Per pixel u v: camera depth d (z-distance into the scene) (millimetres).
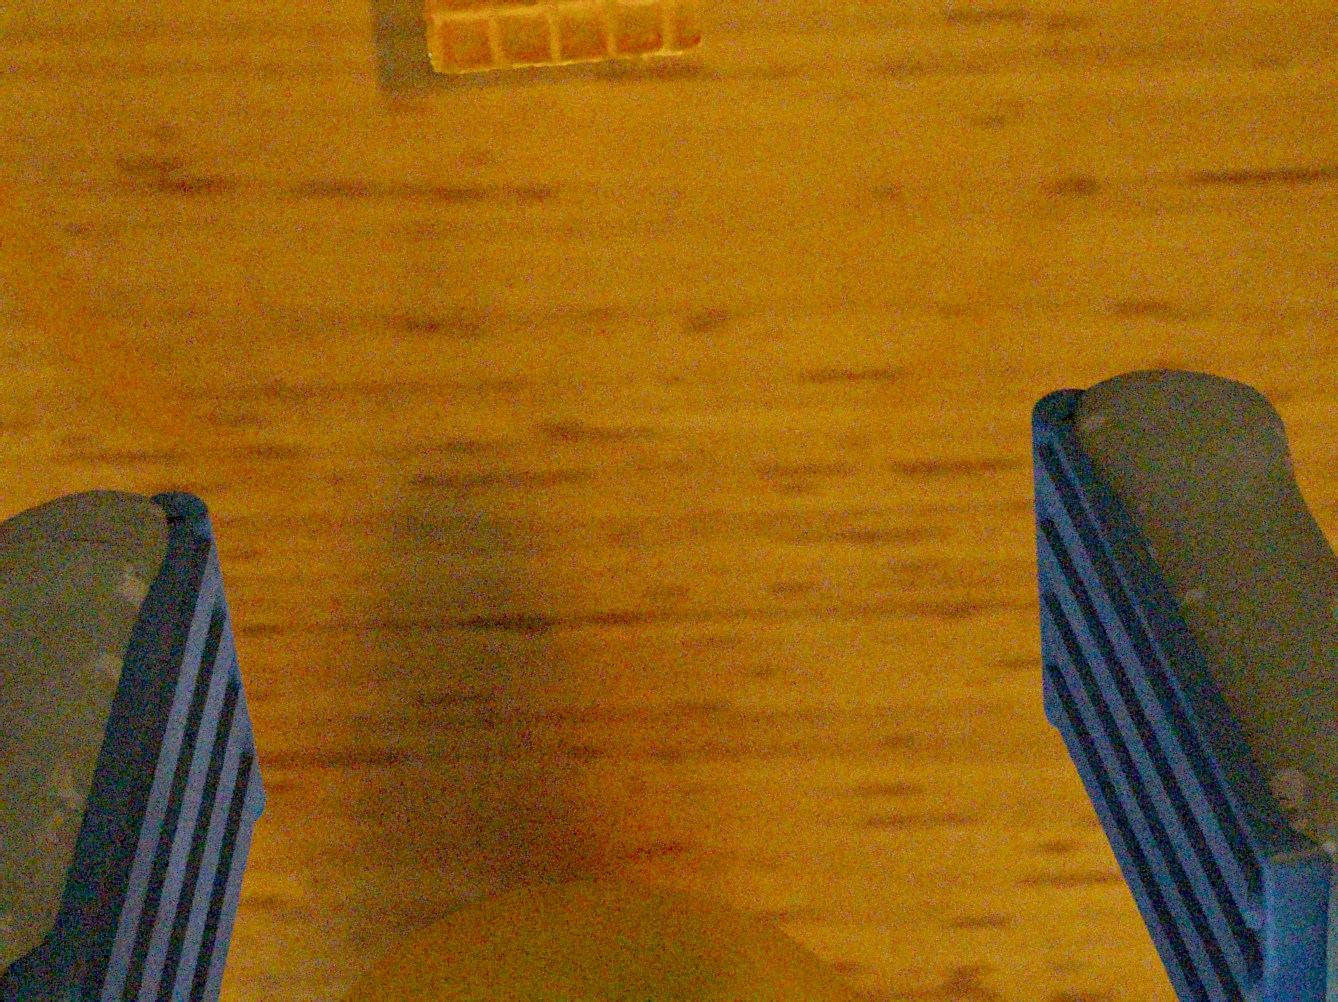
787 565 388
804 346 383
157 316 377
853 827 395
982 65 377
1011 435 386
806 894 396
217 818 206
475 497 384
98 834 184
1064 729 214
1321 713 182
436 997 340
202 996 200
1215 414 204
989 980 400
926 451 386
